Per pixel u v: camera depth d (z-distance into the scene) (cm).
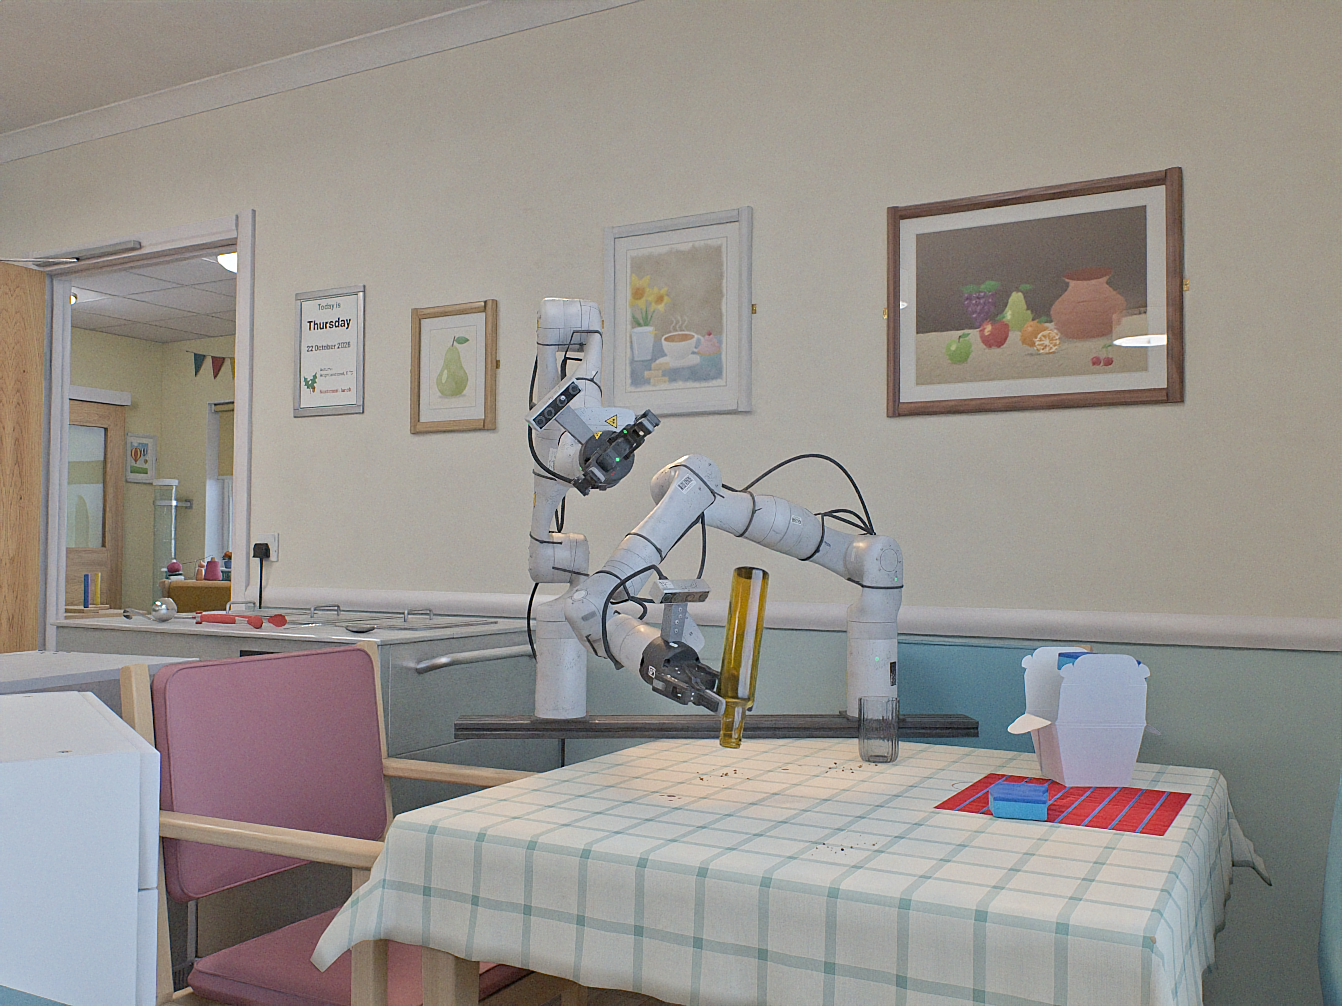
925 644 237.8
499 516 314.6
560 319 198.8
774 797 160.2
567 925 133.5
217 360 819.2
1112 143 241.7
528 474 310.4
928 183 260.3
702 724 209.2
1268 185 227.6
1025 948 109.3
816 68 274.1
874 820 147.0
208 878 180.0
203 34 334.9
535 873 136.2
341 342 343.7
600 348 198.1
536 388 310.0
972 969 111.6
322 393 346.7
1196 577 231.6
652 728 209.2
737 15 284.5
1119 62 241.6
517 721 207.9
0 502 397.1
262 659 196.0
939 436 257.4
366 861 153.0
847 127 269.9
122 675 177.4
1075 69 245.8
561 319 198.8
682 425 288.5
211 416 827.3
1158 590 234.9
